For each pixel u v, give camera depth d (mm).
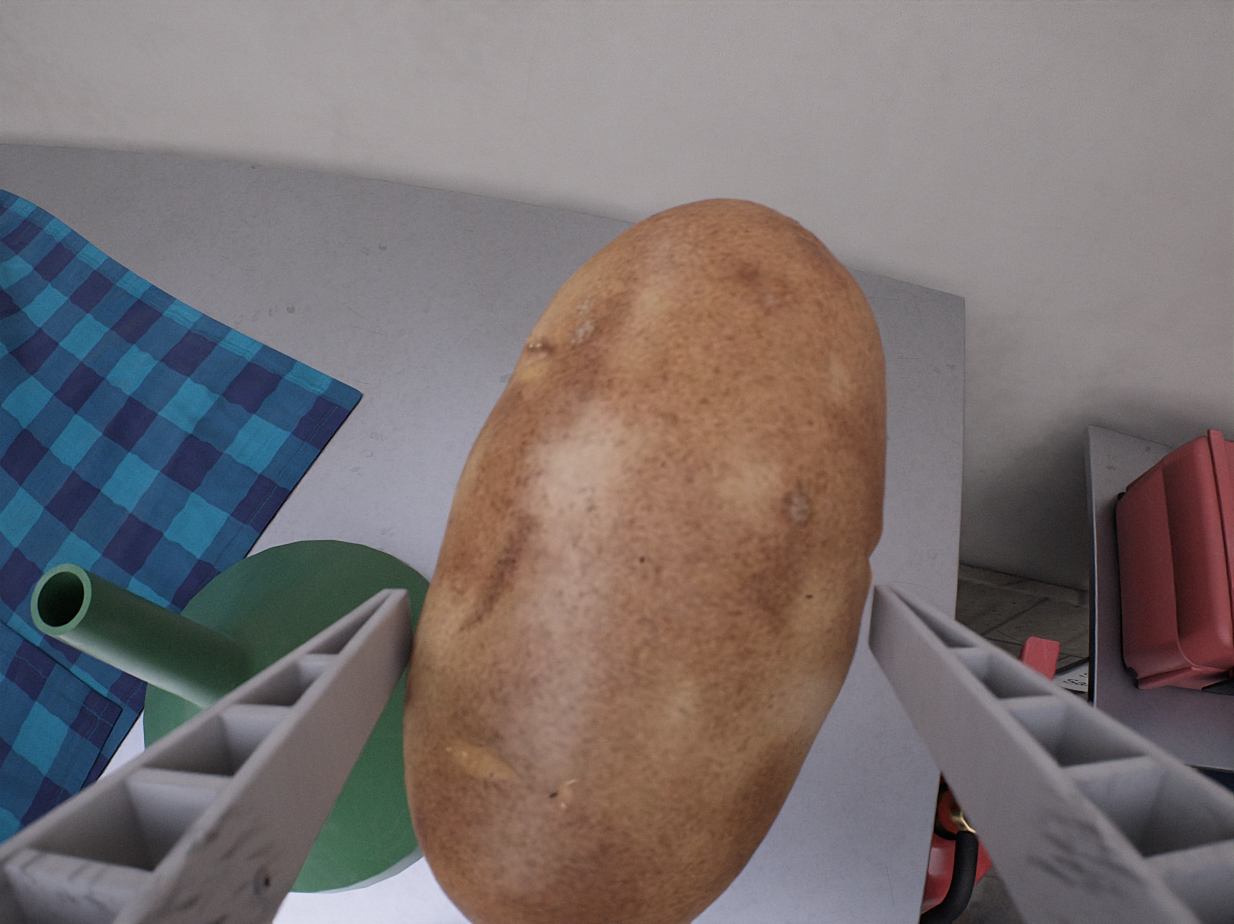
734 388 95
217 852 55
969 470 704
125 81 486
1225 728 449
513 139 478
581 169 490
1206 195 367
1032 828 62
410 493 377
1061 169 389
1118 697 461
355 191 470
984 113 374
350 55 438
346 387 402
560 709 89
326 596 285
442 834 93
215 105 497
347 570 309
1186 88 317
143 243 451
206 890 52
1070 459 642
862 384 104
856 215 467
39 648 330
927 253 479
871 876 301
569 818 87
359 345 416
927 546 370
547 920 89
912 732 329
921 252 479
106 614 162
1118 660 473
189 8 419
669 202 498
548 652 91
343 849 266
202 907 51
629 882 88
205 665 207
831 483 95
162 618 188
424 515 372
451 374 408
